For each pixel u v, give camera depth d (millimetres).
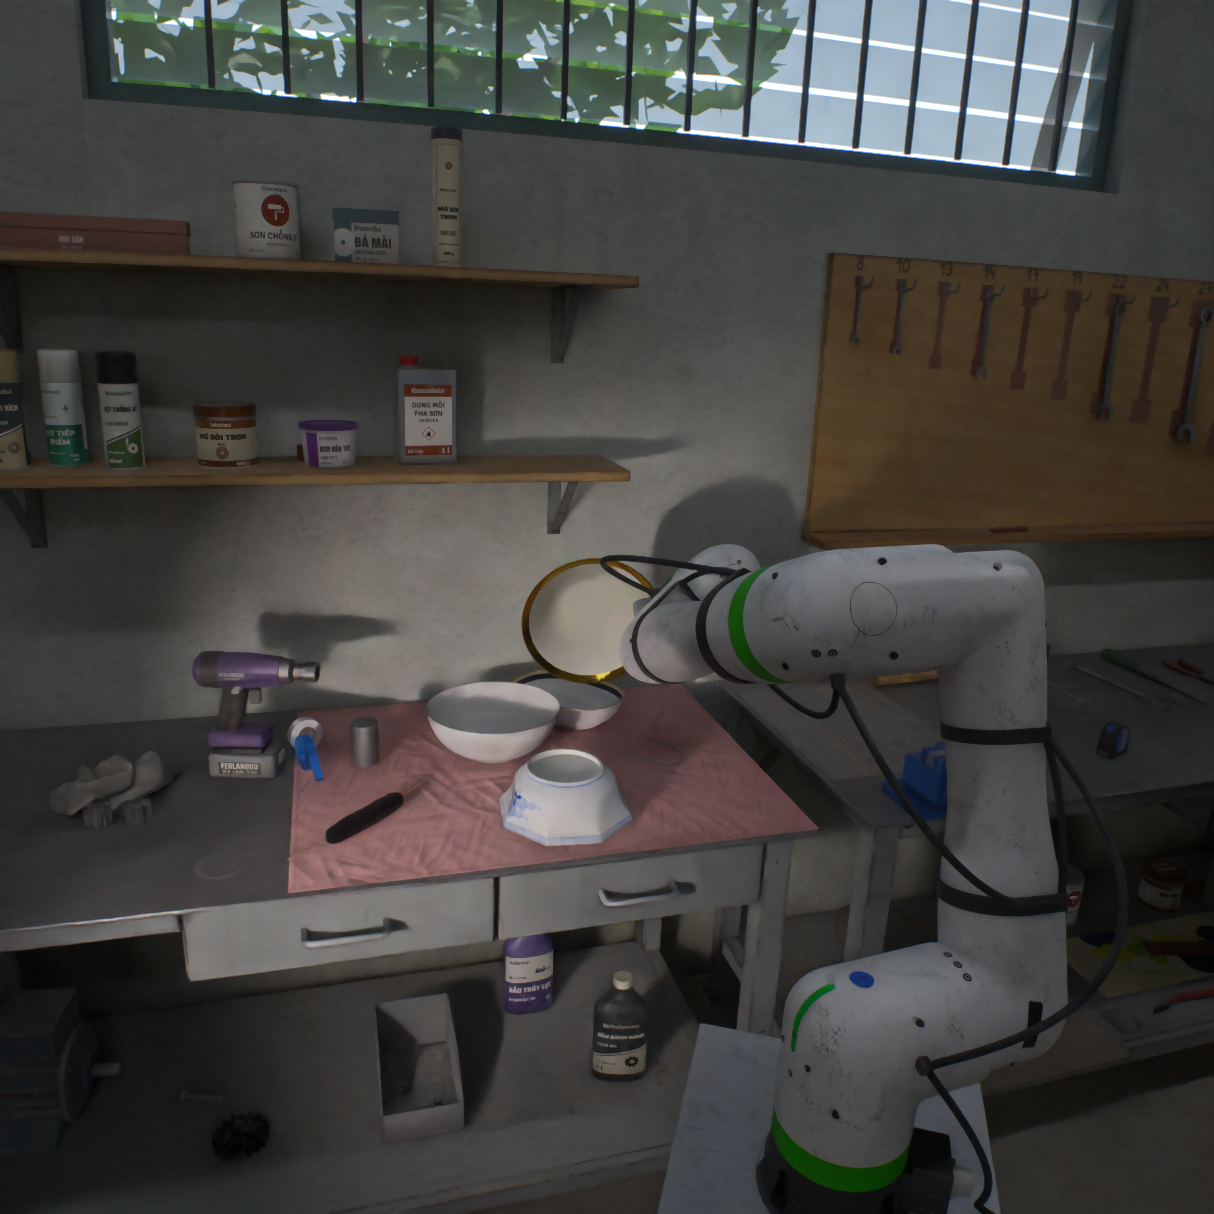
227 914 1374
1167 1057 2282
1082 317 2269
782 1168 924
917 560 884
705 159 1936
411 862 1462
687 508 2143
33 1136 1694
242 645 1953
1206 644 2675
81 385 1659
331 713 1988
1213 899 2554
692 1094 1078
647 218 1937
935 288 2140
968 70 2066
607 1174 1731
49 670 1860
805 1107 884
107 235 1561
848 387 2149
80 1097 1736
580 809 1539
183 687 1943
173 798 1621
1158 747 1980
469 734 1704
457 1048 1823
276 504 1893
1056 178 2222
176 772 1709
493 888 1489
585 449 2039
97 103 1620
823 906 2587
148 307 1731
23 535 1779
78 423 1655
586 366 1989
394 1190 1656
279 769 1721
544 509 2051
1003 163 2158
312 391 1852
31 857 1429
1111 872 2743
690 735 1953
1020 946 914
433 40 1763
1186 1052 2300
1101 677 2357
